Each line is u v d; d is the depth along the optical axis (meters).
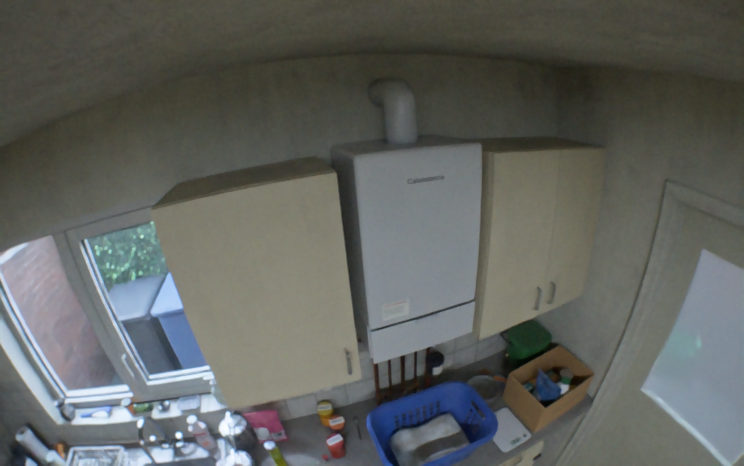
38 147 0.721
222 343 0.870
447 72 1.084
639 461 1.065
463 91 1.130
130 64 0.485
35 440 0.969
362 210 0.873
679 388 0.907
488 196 0.978
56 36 0.220
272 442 1.177
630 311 1.097
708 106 0.586
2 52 0.169
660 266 0.924
